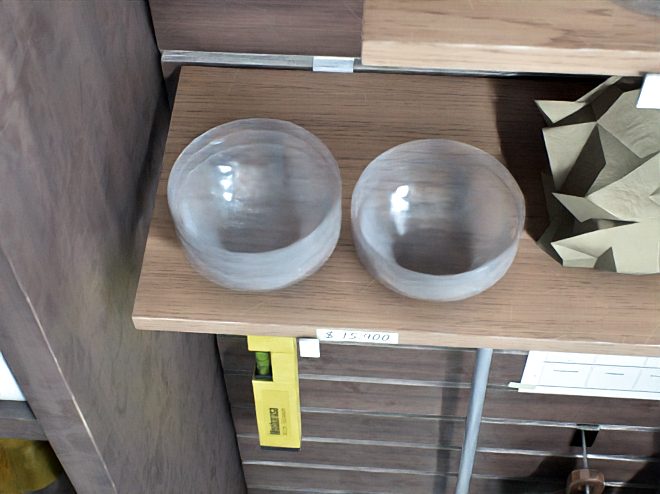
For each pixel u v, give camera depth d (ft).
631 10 1.796
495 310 2.562
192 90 2.969
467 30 1.779
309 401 4.729
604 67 1.780
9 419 2.523
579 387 4.428
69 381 2.343
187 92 2.965
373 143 2.852
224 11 2.863
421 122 2.889
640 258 2.486
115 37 2.583
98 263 2.532
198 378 4.014
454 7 1.809
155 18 2.902
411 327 2.541
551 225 2.659
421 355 4.317
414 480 5.366
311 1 2.811
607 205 2.399
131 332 2.901
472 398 4.145
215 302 2.591
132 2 2.731
